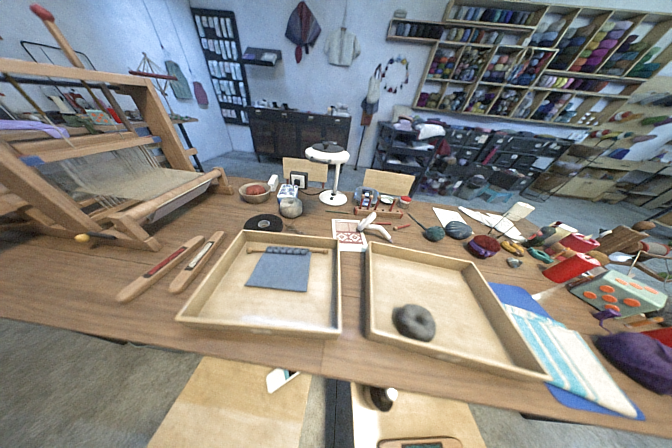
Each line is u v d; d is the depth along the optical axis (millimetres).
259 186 803
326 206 838
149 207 485
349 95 2953
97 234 463
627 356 359
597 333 433
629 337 369
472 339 387
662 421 308
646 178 2972
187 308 341
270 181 897
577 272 518
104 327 347
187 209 710
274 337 360
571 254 629
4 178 369
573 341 390
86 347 838
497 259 631
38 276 421
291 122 2773
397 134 3269
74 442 618
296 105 3156
